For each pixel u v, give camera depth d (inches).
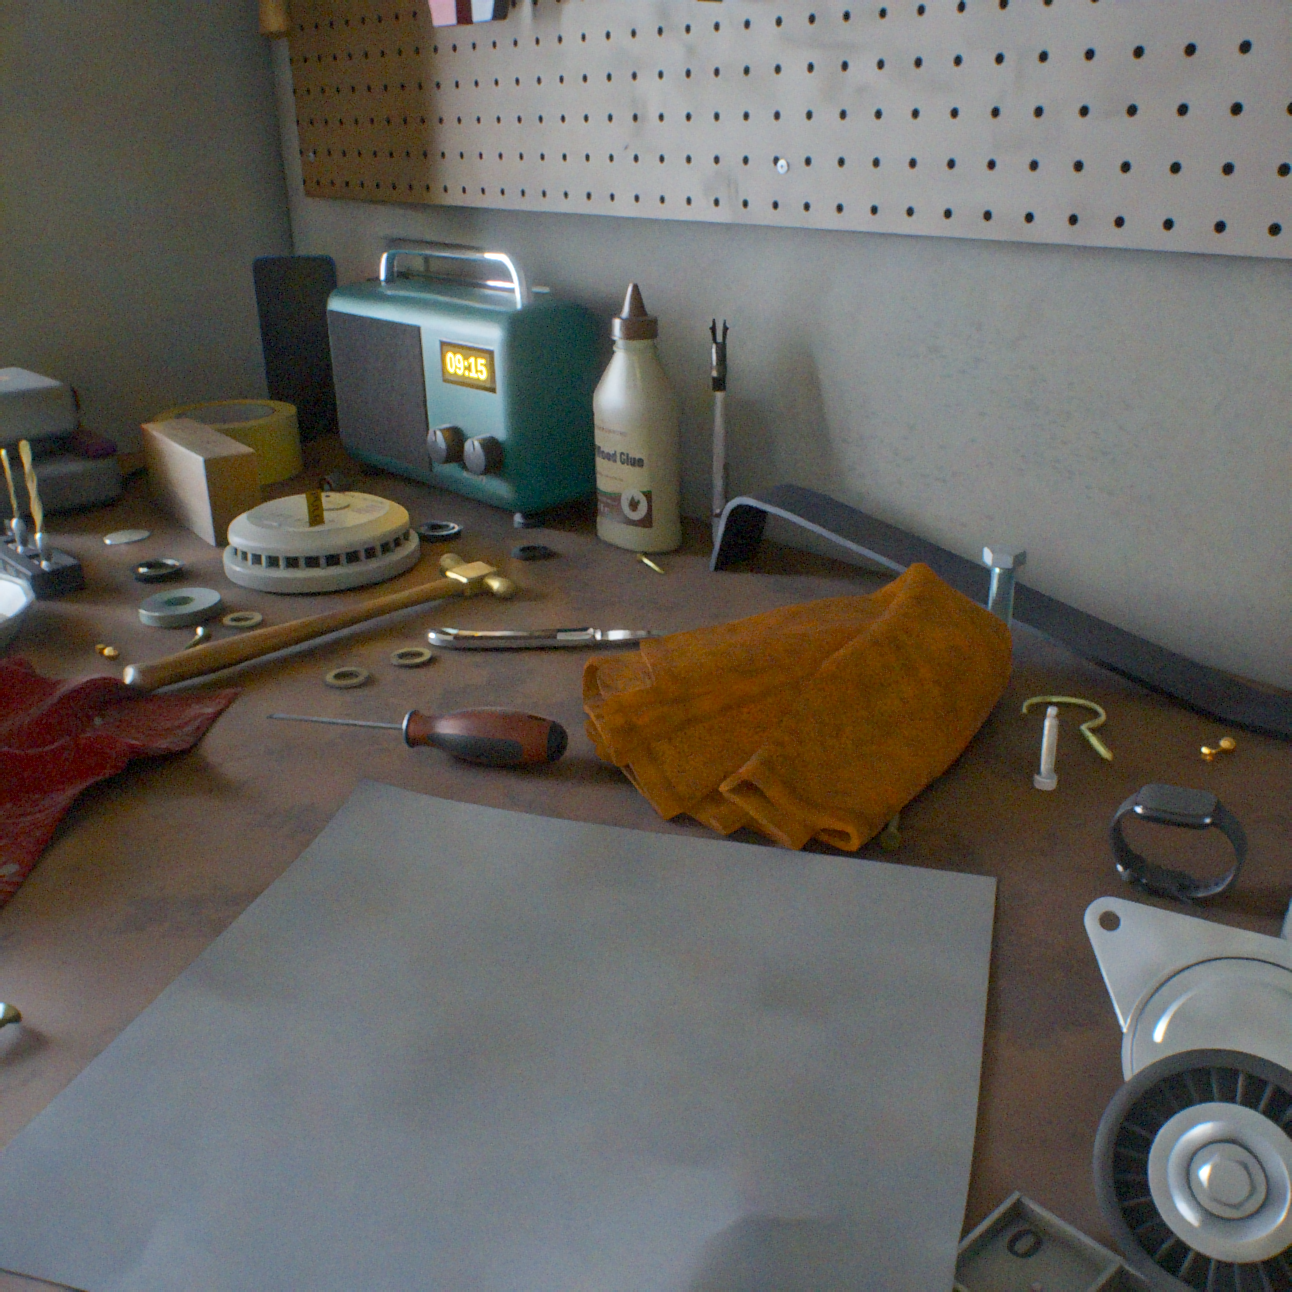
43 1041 16.84
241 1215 14.08
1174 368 26.30
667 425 33.68
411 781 23.24
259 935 18.86
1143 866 19.75
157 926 19.20
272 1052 16.49
